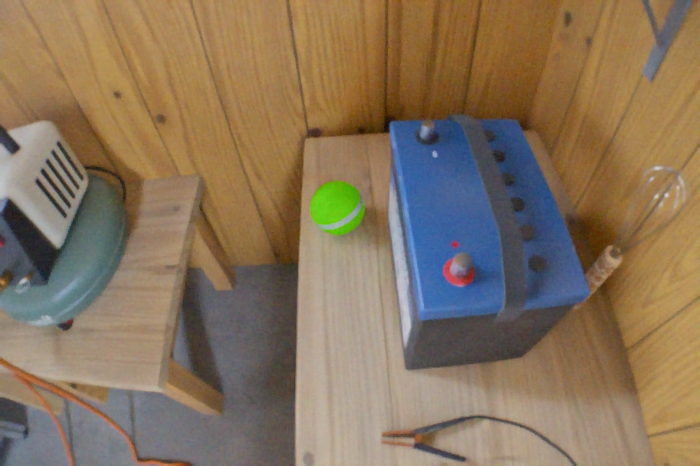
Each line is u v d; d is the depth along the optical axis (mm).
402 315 498
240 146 855
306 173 724
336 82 731
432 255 369
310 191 698
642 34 387
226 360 1087
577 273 347
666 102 371
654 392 411
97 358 645
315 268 605
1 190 432
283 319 1158
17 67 595
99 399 963
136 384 618
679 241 377
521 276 331
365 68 707
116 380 621
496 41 653
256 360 1086
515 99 766
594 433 426
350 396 490
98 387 971
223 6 581
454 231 384
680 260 376
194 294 1219
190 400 837
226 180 942
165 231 816
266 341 1119
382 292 576
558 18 594
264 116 790
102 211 652
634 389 452
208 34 623
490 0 583
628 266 492
